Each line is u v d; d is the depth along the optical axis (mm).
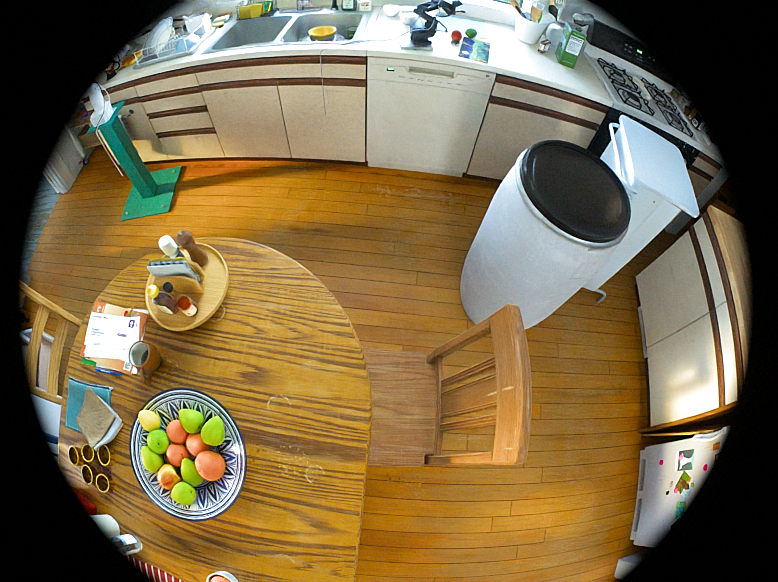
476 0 1561
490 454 800
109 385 938
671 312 1551
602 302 1976
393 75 1529
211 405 893
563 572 1359
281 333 1044
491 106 1640
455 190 2226
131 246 1980
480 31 1556
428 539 1458
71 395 898
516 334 813
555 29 1460
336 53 1415
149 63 1393
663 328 1610
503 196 1193
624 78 1586
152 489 781
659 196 1128
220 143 2021
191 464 819
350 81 1585
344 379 1003
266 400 967
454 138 1890
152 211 2073
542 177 1072
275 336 1040
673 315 1531
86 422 864
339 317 1072
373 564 1398
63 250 1953
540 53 1519
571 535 1449
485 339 1857
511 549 1433
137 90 1520
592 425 1689
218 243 1152
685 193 1127
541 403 1734
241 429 930
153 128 1843
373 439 1213
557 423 1693
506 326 851
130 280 1084
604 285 2022
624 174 1249
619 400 1744
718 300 1169
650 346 1740
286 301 1084
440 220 2128
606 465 1599
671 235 2244
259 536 814
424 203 2172
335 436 941
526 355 795
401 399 1272
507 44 1519
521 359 788
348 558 807
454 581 1366
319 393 984
